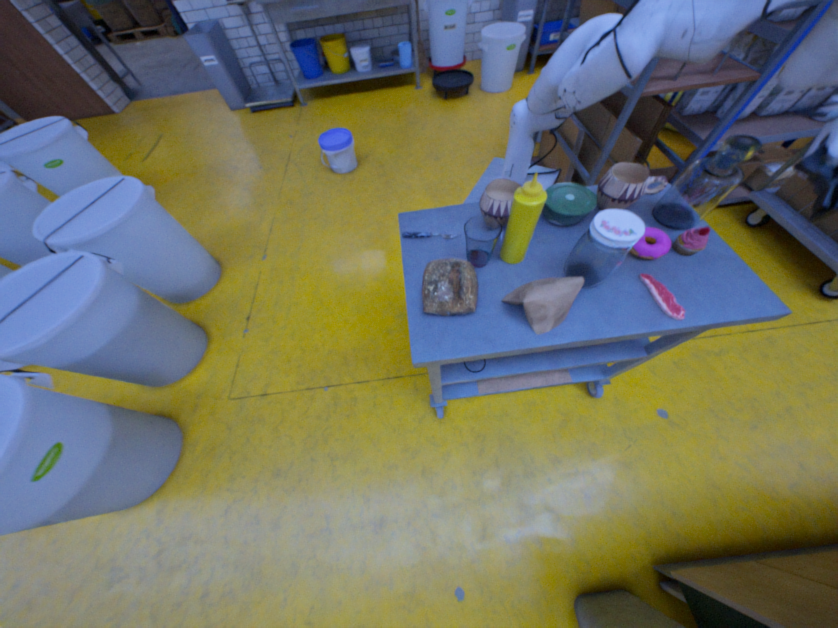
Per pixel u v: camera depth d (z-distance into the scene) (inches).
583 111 70.30
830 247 56.99
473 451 50.20
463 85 116.39
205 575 44.28
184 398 60.18
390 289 70.83
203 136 124.13
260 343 65.76
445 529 44.75
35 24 116.95
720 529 41.98
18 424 32.91
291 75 121.67
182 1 115.93
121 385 63.09
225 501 49.40
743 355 54.97
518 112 33.08
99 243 53.69
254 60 134.48
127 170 113.99
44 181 80.44
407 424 53.55
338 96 134.10
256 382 60.70
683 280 26.42
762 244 68.38
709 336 57.53
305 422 55.37
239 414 57.34
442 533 44.51
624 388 53.63
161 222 61.17
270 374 61.41
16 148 73.62
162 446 50.84
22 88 133.47
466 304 24.64
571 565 41.30
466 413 53.69
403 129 112.40
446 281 24.54
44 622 42.97
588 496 45.40
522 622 38.71
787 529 41.35
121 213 53.50
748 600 28.90
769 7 14.70
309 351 63.56
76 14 134.94
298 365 61.97
